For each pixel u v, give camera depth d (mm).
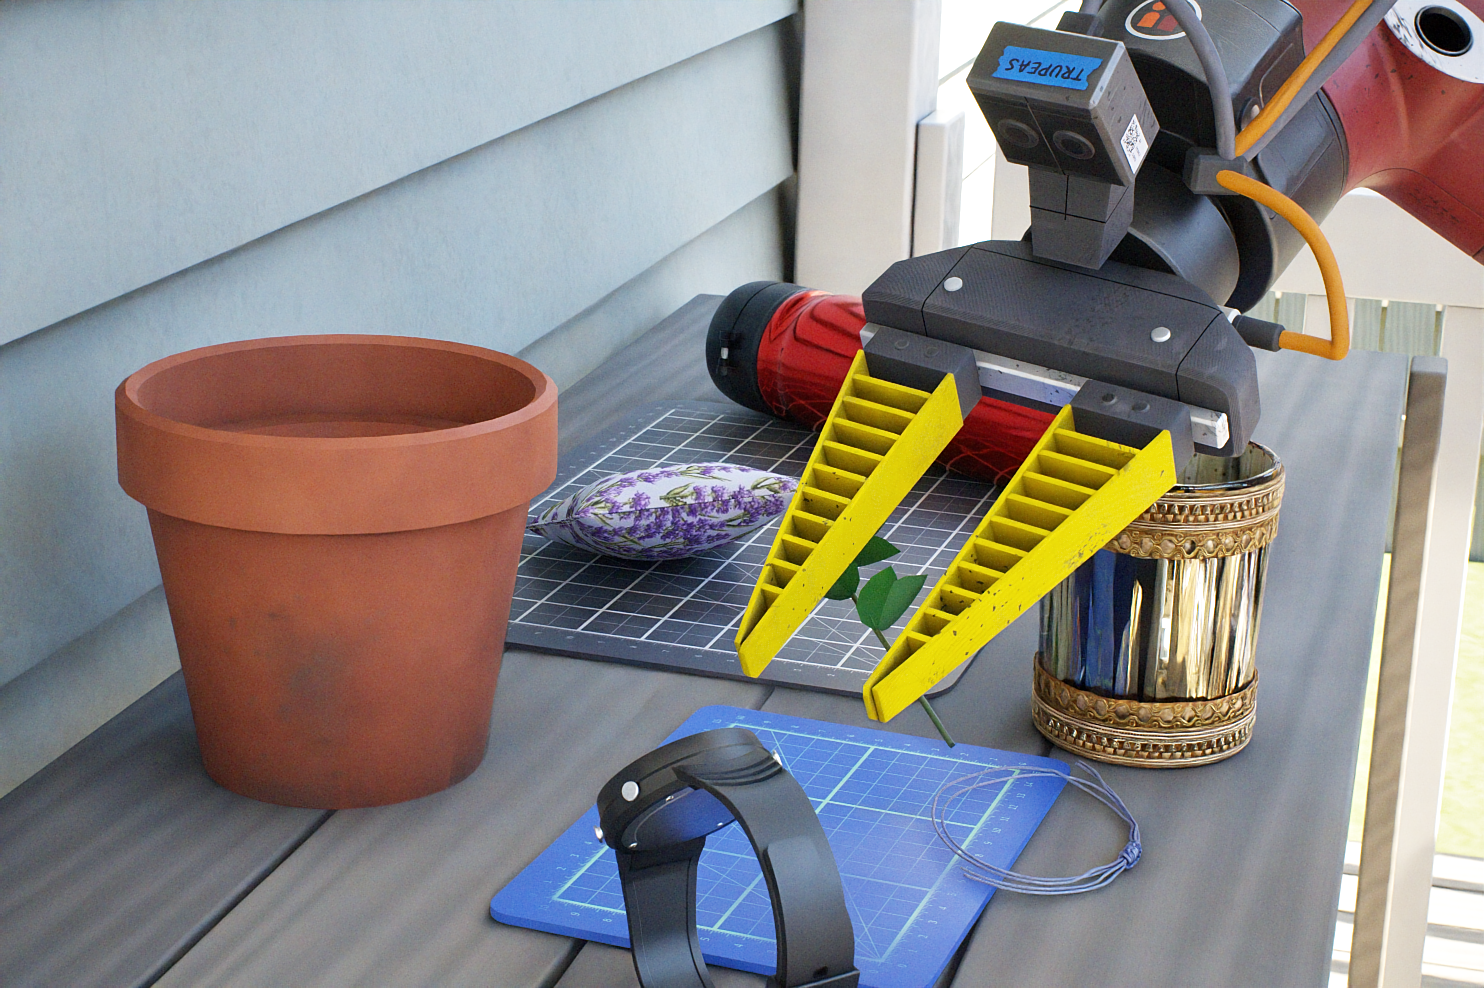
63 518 889
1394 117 851
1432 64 833
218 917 767
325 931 754
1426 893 1859
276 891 778
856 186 1798
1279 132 809
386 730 828
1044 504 738
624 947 749
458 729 848
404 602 810
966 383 793
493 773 867
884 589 929
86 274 878
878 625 933
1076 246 780
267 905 769
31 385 875
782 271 1836
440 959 739
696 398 1339
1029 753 897
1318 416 1338
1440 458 1774
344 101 1080
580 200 1397
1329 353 771
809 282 1826
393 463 784
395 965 735
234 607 810
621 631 994
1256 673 911
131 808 833
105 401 920
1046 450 753
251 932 752
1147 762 884
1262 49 793
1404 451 1452
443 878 790
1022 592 729
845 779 861
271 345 897
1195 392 758
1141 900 788
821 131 1795
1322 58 785
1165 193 797
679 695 940
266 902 771
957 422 794
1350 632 1024
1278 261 816
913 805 842
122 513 927
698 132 1605
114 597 918
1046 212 782
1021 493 751
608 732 904
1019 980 737
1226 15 795
